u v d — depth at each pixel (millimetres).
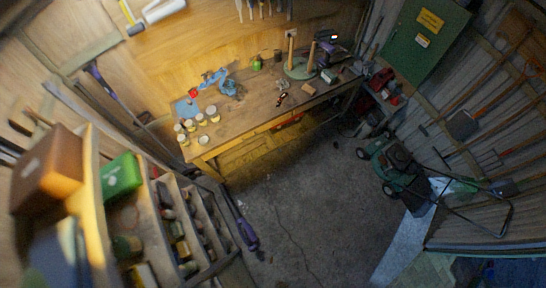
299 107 1424
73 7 504
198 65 1299
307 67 1414
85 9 555
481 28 747
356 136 2169
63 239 257
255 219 1765
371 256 1518
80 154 412
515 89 671
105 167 668
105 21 674
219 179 1795
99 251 300
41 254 224
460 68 1069
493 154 988
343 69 1533
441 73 1258
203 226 1272
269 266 1536
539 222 426
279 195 1879
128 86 1074
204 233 1246
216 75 1186
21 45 390
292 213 1786
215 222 1527
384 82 1673
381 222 1679
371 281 1390
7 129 303
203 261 845
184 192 1312
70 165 351
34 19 380
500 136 891
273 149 1902
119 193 634
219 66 1419
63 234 264
